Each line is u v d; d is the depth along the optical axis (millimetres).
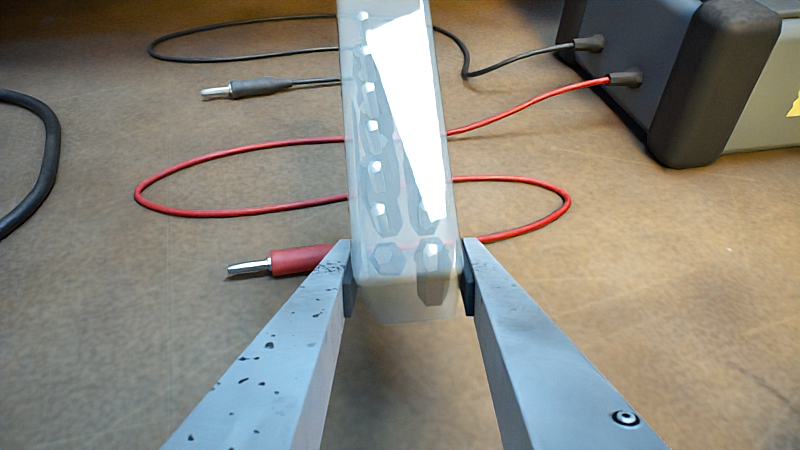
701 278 256
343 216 278
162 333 224
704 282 254
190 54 397
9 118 331
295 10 459
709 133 296
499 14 467
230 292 241
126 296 237
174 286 242
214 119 338
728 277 257
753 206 295
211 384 208
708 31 269
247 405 87
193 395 205
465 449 193
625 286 251
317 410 101
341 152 317
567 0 385
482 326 127
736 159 326
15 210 263
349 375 213
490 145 328
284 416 84
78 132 323
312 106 352
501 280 135
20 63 379
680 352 226
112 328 225
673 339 231
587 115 356
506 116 325
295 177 300
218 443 78
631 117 343
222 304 236
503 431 100
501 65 358
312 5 467
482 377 214
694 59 279
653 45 313
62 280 242
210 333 225
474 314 142
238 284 244
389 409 203
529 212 285
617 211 288
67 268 247
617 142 335
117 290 239
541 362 98
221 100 354
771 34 264
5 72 370
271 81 355
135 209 277
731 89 280
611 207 291
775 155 330
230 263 253
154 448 190
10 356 214
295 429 81
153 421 197
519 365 97
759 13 263
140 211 276
